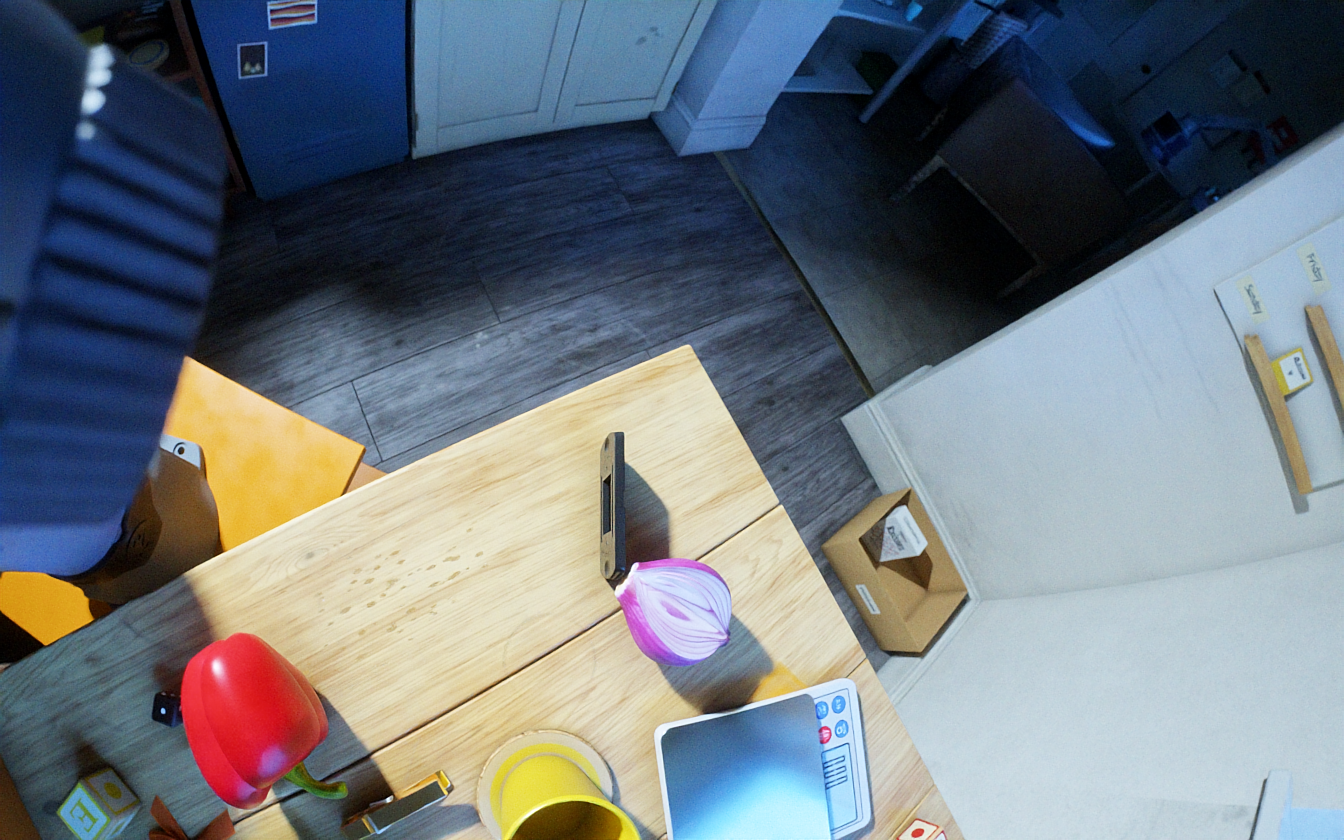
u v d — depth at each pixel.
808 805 0.324
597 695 0.319
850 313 1.629
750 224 1.580
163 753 0.189
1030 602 1.125
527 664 0.310
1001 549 1.180
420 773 0.258
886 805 0.370
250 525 0.393
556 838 0.262
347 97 0.848
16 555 0.149
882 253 1.819
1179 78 2.115
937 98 2.526
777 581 0.401
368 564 0.288
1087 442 0.911
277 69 0.686
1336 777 0.269
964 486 1.213
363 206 1.089
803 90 1.750
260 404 0.429
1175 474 0.770
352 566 0.283
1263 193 0.498
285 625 0.253
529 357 1.151
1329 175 0.402
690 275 1.414
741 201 1.601
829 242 1.709
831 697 0.371
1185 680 0.585
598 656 0.329
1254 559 0.663
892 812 0.369
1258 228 0.524
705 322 1.381
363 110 0.903
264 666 0.204
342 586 0.277
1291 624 0.492
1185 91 2.123
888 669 1.222
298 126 0.827
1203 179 2.267
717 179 1.593
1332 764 0.285
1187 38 1.876
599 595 0.343
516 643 0.311
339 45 0.731
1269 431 0.599
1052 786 0.596
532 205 1.284
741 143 1.666
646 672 0.338
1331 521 0.524
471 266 1.161
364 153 1.009
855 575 1.225
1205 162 2.213
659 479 0.390
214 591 0.239
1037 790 0.608
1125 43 2.196
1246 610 0.594
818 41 1.958
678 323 1.345
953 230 2.123
